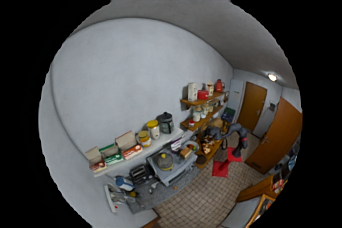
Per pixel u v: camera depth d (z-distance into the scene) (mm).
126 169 667
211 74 978
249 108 1911
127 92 442
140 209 364
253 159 993
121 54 295
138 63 396
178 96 740
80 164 212
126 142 434
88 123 316
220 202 665
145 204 432
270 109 1055
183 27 363
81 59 120
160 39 375
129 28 199
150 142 505
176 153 777
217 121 1440
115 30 152
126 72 378
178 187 627
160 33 340
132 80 429
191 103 659
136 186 619
